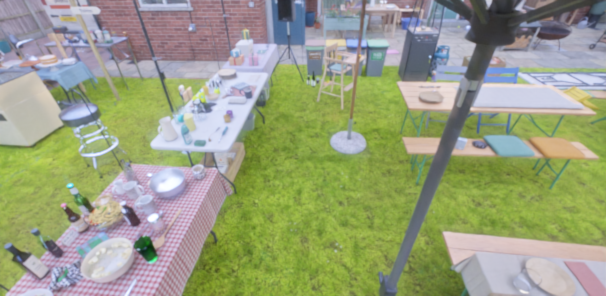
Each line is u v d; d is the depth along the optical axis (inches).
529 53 251.07
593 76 200.98
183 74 229.37
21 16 321.06
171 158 135.51
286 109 173.58
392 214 103.75
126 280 55.34
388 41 293.88
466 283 58.55
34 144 146.12
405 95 118.98
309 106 177.18
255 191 115.99
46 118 149.26
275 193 113.15
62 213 108.74
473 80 22.26
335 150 138.11
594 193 109.65
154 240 62.88
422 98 114.36
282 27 281.22
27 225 104.20
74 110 111.86
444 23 335.15
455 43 281.97
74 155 138.83
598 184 112.57
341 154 135.07
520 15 17.21
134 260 58.91
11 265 90.88
